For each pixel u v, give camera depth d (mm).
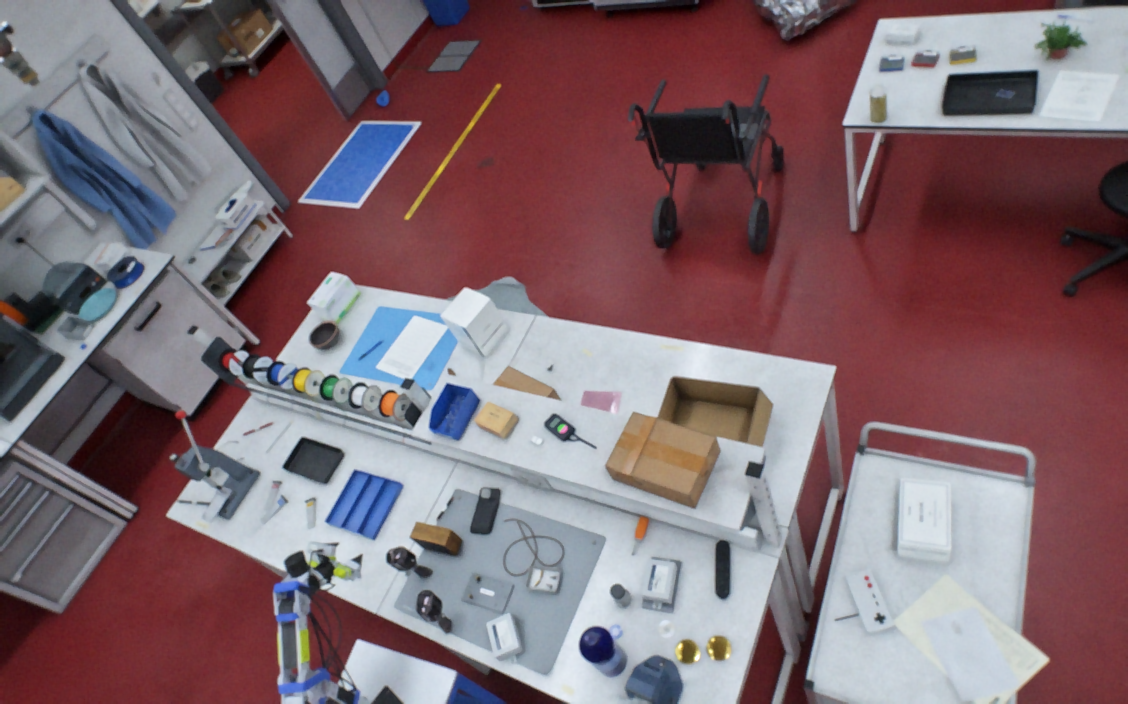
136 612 4095
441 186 5520
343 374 3352
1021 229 3686
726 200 4472
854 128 3477
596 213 4784
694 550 2349
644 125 3826
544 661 2295
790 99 4821
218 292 5413
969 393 3282
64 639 4150
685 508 2074
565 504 2596
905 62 3571
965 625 2027
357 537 2802
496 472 2772
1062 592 2728
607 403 2781
